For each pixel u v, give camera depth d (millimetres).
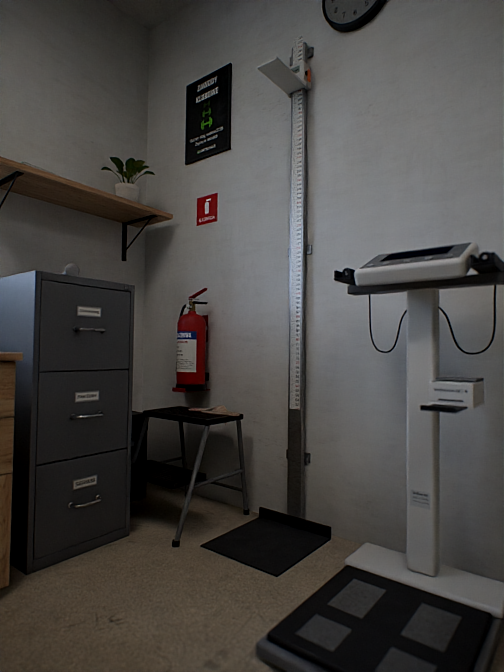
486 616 1139
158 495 2260
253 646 1111
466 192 1522
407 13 1674
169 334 2454
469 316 1503
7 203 2000
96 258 2357
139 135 2591
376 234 1720
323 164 1879
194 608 1272
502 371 1436
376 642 1031
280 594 1351
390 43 1712
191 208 2378
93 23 2358
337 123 1844
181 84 2463
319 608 1165
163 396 2467
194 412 1996
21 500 1483
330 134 1863
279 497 1960
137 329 2564
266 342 2034
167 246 2490
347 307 1786
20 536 1478
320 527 1776
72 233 2249
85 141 2313
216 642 1124
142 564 1529
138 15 2536
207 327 2268
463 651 1004
